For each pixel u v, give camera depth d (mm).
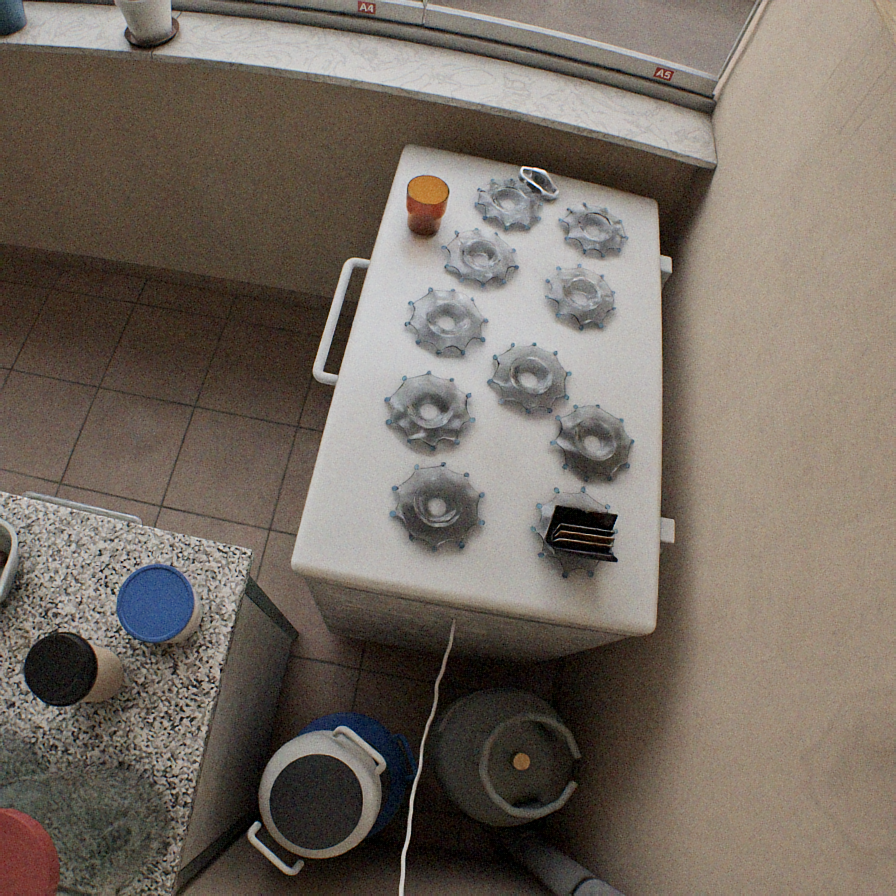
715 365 1101
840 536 675
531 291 1162
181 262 1959
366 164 1492
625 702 1193
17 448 1769
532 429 1046
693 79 1232
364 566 921
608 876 1054
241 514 1783
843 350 728
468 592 925
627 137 1205
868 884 490
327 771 900
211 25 1212
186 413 1885
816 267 814
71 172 1623
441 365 1073
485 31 1222
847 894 511
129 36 1165
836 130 791
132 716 786
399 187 1229
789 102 937
